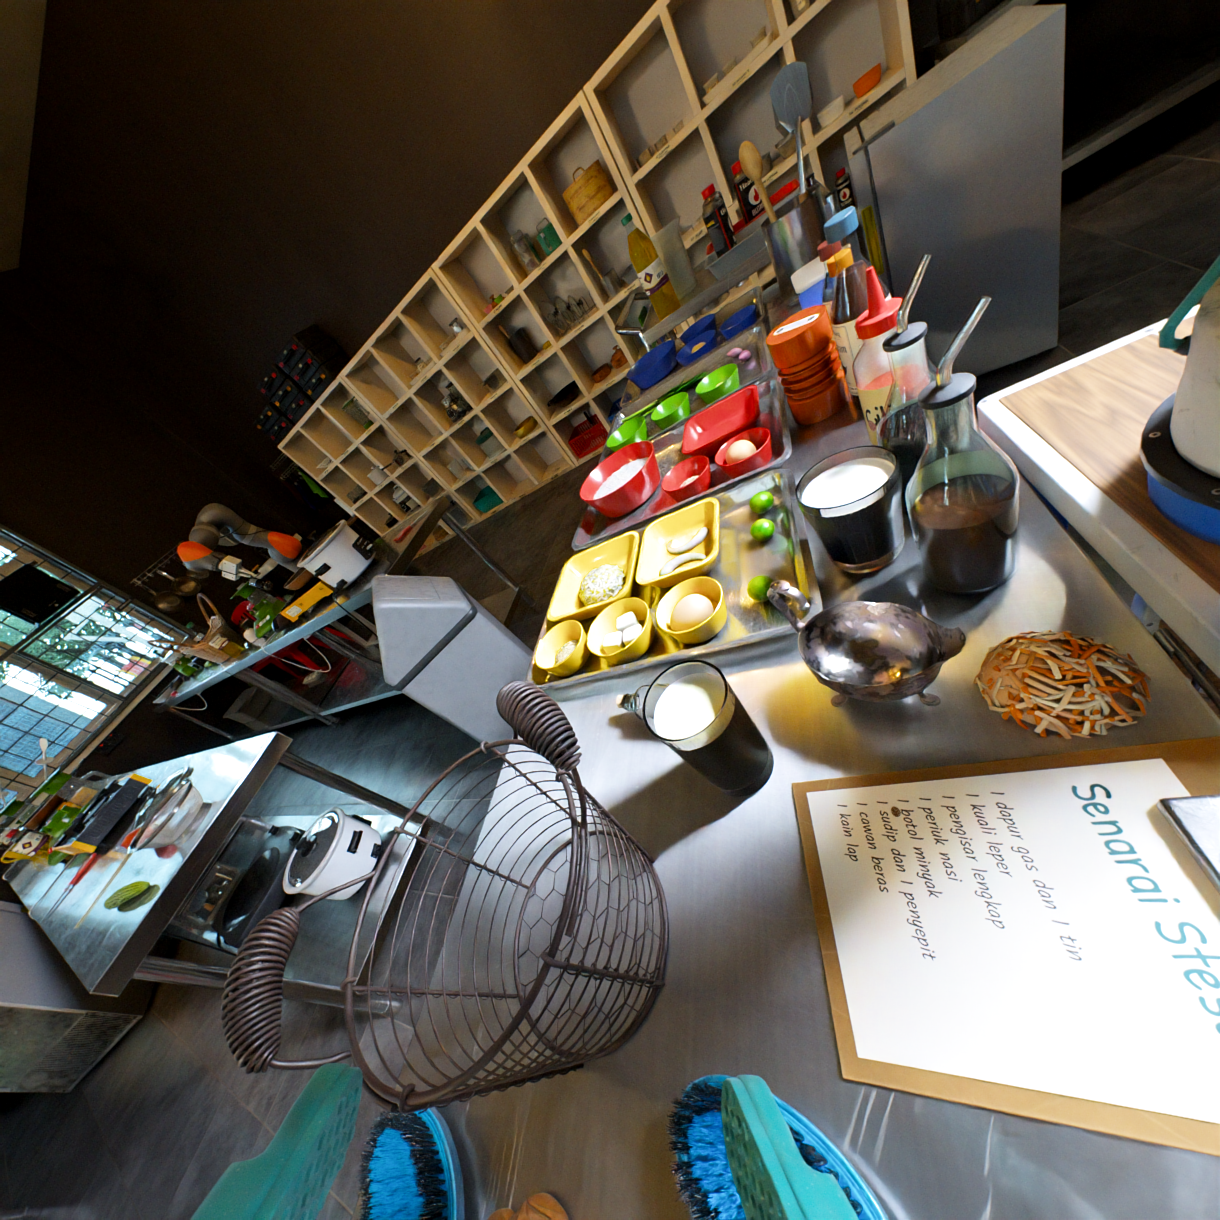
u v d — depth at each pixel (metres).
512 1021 0.213
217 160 2.875
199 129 2.775
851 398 0.638
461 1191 0.306
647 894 0.368
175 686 3.600
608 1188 0.271
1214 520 0.260
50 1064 2.099
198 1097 1.659
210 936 1.961
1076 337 1.475
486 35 2.264
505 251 2.750
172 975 1.009
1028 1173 0.195
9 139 2.887
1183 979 0.200
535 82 2.351
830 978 0.269
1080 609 0.315
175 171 2.966
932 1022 0.235
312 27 2.361
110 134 2.884
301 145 2.735
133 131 2.848
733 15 2.066
